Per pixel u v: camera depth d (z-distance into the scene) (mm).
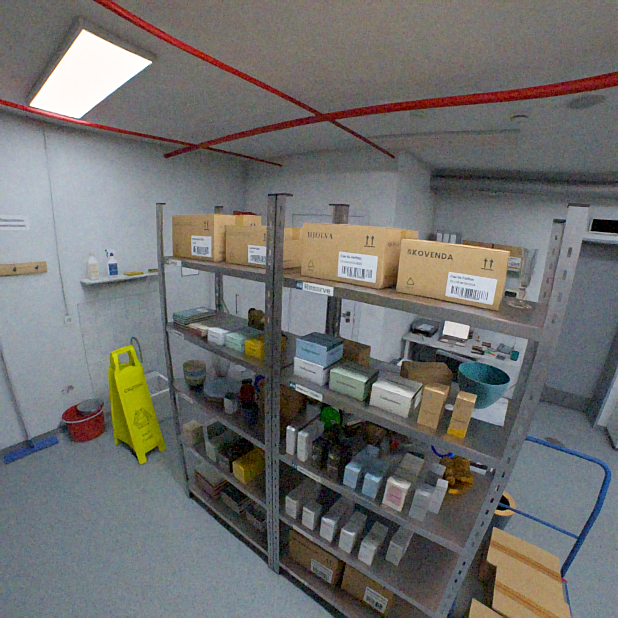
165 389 2933
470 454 801
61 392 2492
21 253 2055
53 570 1455
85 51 1123
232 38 1092
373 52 1151
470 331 3735
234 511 1851
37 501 1835
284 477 1664
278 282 1096
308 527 1346
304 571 1490
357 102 1709
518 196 3081
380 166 2696
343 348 1266
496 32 944
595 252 2988
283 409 1541
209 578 1518
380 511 1035
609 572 1588
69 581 1414
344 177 2934
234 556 1667
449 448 837
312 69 1337
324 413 1435
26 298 2143
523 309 827
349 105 1767
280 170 3371
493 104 1484
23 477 2005
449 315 771
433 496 990
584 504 2050
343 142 2635
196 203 3252
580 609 1411
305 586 1521
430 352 4014
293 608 1403
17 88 1501
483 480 1154
